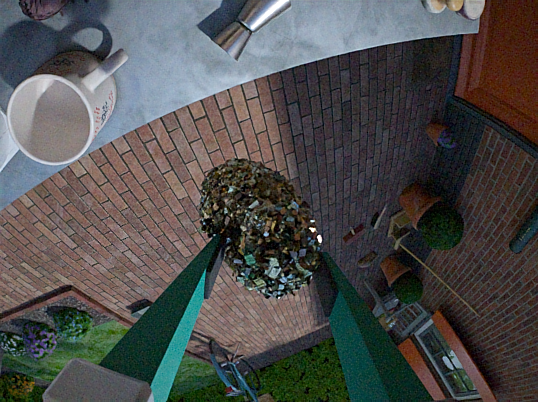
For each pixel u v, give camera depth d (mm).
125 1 193
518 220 1297
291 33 274
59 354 2181
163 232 1564
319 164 1621
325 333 4748
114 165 1159
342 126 1477
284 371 4928
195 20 233
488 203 1560
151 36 229
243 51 251
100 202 1260
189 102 295
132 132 1090
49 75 146
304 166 1590
